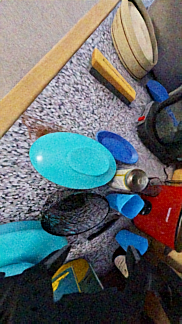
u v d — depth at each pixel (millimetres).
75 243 209
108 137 227
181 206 240
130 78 257
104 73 182
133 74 252
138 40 201
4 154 125
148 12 209
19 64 597
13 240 100
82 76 176
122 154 266
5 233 100
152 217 273
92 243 241
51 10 663
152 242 500
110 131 217
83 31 168
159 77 312
